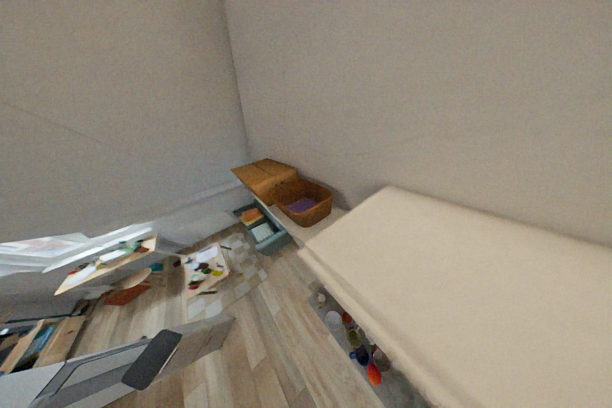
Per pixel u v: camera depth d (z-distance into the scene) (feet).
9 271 4.486
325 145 1.307
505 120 0.503
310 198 2.257
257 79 1.329
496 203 0.694
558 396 0.297
